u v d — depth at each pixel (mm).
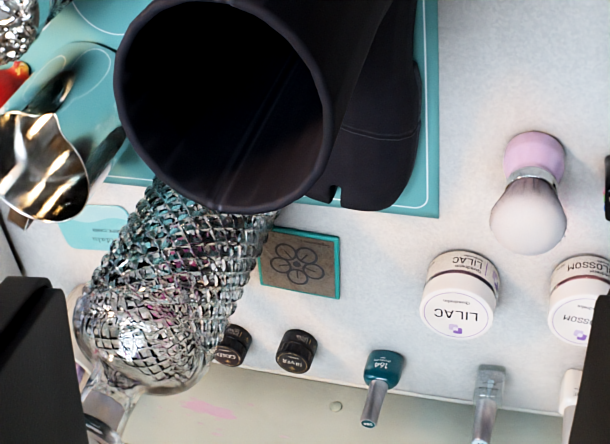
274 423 706
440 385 693
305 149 289
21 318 86
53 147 577
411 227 578
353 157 487
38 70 521
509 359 644
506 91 479
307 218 603
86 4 525
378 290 633
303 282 646
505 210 445
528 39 451
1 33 427
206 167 295
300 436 692
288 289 658
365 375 668
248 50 341
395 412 700
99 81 517
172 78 294
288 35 228
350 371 716
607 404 88
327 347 702
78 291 739
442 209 558
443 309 564
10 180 538
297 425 701
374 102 449
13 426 78
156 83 285
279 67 344
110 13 525
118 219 666
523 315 605
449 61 478
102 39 542
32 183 550
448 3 452
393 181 508
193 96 305
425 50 476
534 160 473
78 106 496
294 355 680
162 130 287
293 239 616
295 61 349
